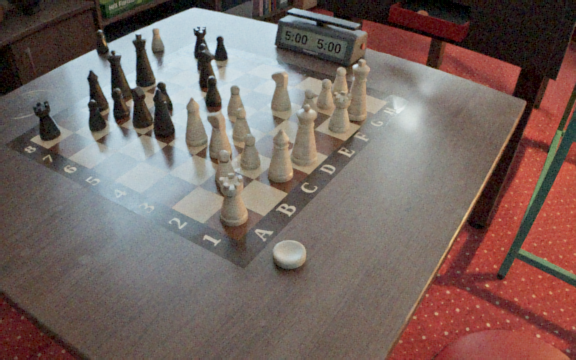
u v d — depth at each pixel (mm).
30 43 1502
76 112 686
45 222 518
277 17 2874
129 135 639
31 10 1557
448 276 1462
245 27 935
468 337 757
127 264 478
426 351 1276
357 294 461
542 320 1358
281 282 468
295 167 595
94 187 560
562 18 970
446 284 1440
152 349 412
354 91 651
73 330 422
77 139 633
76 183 566
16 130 655
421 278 478
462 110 723
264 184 570
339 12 1304
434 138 659
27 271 467
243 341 421
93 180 570
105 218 523
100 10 1816
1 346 1234
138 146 621
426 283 474
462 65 2590
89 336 418
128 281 463
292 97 722
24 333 1267
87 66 804
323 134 651
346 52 799
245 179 576
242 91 731
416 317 1352
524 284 1452
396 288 468
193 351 412
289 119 675
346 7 1281
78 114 682
